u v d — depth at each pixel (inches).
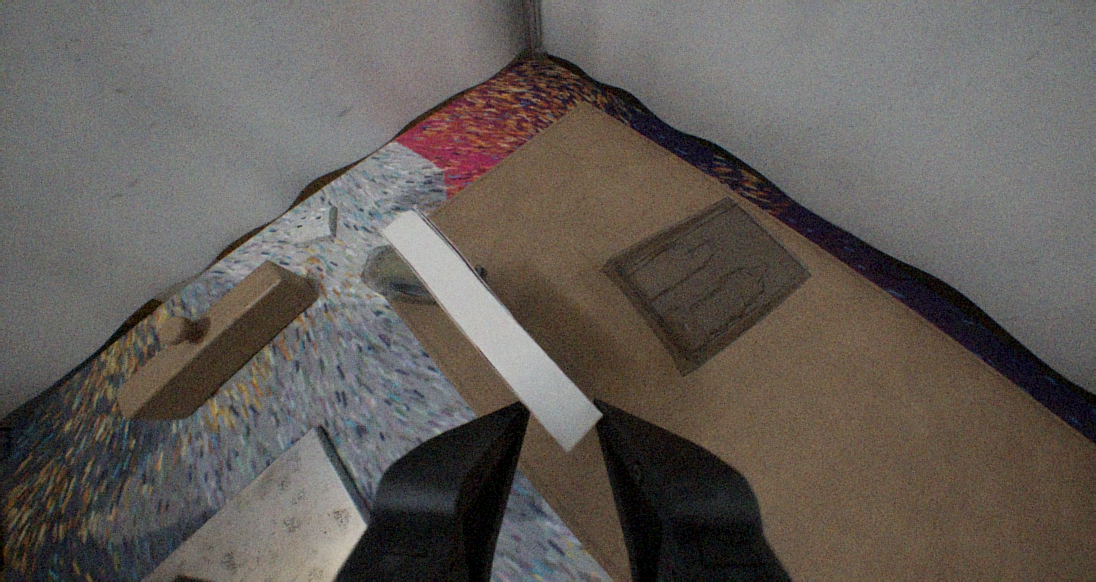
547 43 21.06
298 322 13.96
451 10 16.23
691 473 2.44
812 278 13.47
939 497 9.71
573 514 10.35
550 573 9.70
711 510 2.18
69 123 9.10
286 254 15.62
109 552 10.13
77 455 11.72
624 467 3.95
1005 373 11.23
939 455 10.25
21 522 10.55
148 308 54.42
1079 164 7.67
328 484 10.67
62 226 10.37
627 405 11.75
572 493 10.62
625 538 3.37
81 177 10.22
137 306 14.66
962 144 9.39
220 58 11.29
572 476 10.85
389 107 17.66
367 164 18.01
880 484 10.06
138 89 9.92
